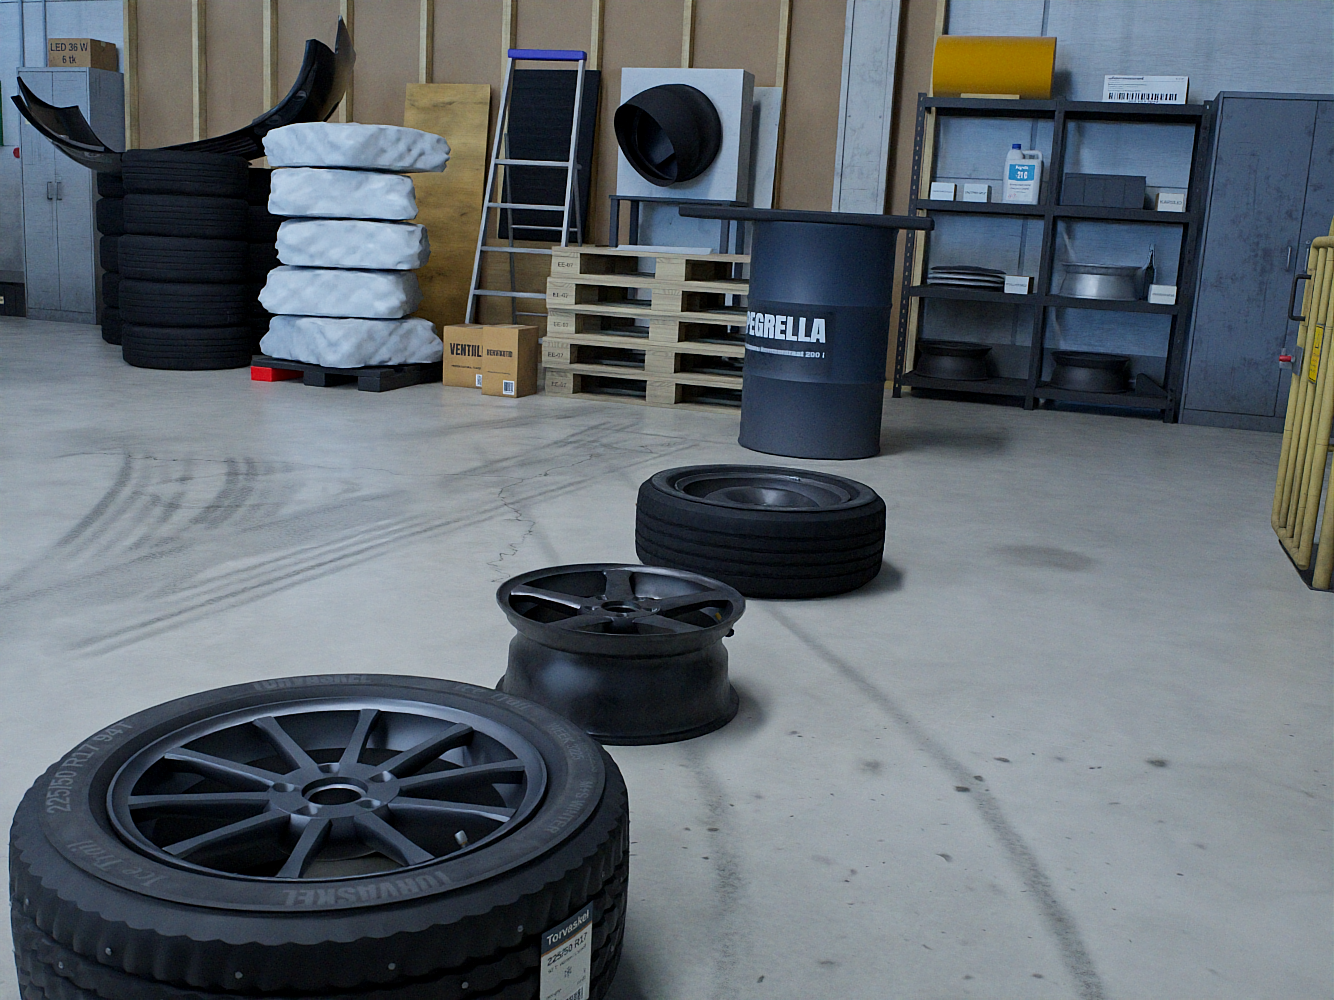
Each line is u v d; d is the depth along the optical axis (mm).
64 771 1316
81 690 2143
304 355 6018
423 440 4736
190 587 2760
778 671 2433
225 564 2953
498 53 7657
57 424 4665
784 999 1383
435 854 1606
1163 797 1951
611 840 1296
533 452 4610
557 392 6118
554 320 6078
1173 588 3194
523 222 7515
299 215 5927
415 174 7801
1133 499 4336
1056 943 1522
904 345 6750
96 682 2183
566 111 7415
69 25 8643
